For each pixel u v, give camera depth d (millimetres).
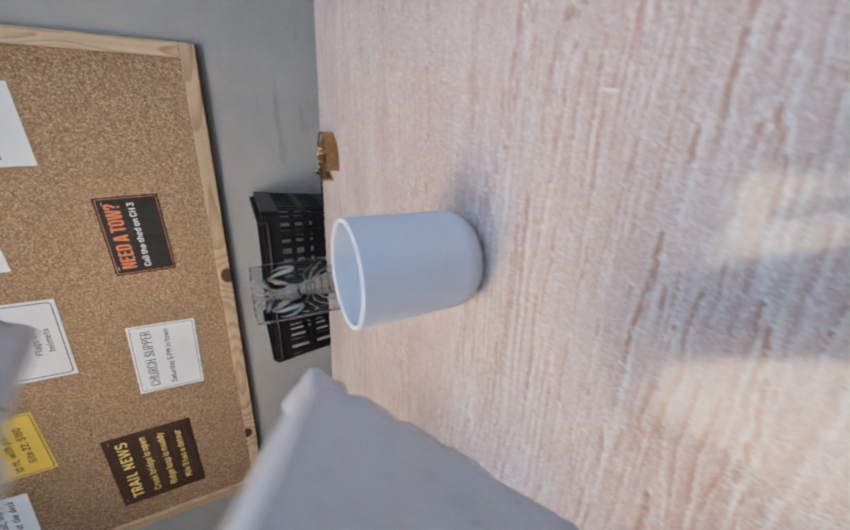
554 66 198
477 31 252
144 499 1277
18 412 1017
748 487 142
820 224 115
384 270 231
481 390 306
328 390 77
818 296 118
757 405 136
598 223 186
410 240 244
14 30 763
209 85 959
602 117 177
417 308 254
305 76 1051
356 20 456
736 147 132
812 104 113
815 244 117
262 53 986
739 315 137
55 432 1077
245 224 1120
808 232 118
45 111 832
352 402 79
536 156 218
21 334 76
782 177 122
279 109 1051
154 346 1114
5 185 846
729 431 145
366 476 62
